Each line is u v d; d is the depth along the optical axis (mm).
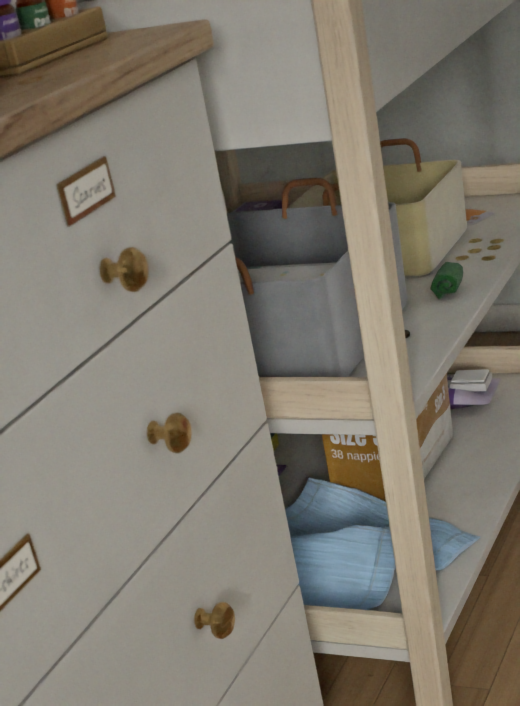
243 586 1224
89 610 976
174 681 1109
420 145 2460
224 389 1161
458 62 2346
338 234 1575
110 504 994
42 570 916
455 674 1632
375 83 1156
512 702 1562
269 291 1353
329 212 1563
